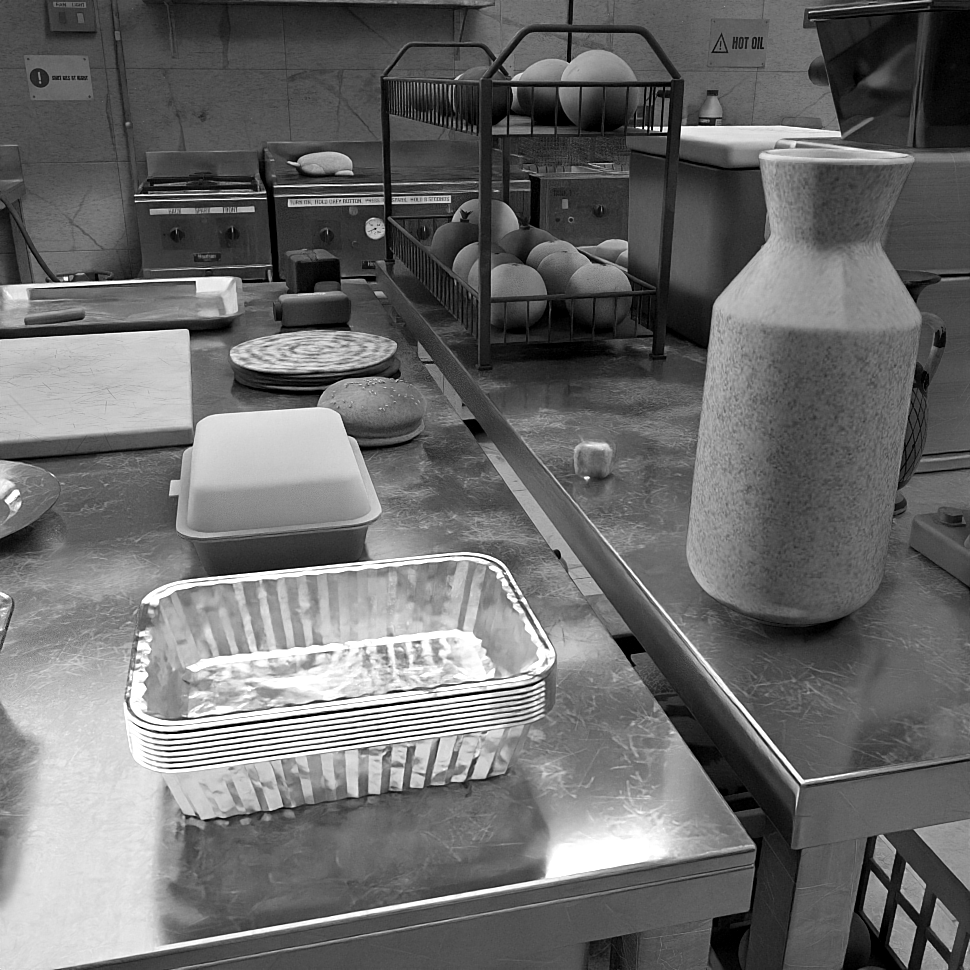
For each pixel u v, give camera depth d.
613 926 0.458
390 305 3.206
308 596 0.567
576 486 0.781
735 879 0.465
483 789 0.496
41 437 0.911
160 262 3.018
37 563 0.722
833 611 0.557
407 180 3.217
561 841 0.463
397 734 0.459
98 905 0.427
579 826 0.472
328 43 3.531
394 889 0.436
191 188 2.985
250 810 0.474
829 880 0.519
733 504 0.551
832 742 0.483
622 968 0.511
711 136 1.128
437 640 0.580
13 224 3.450
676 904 0.463
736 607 0.574
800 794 0.459
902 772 0.468
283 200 3.033
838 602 0.554
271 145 3.546
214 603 0.554
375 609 0.575
